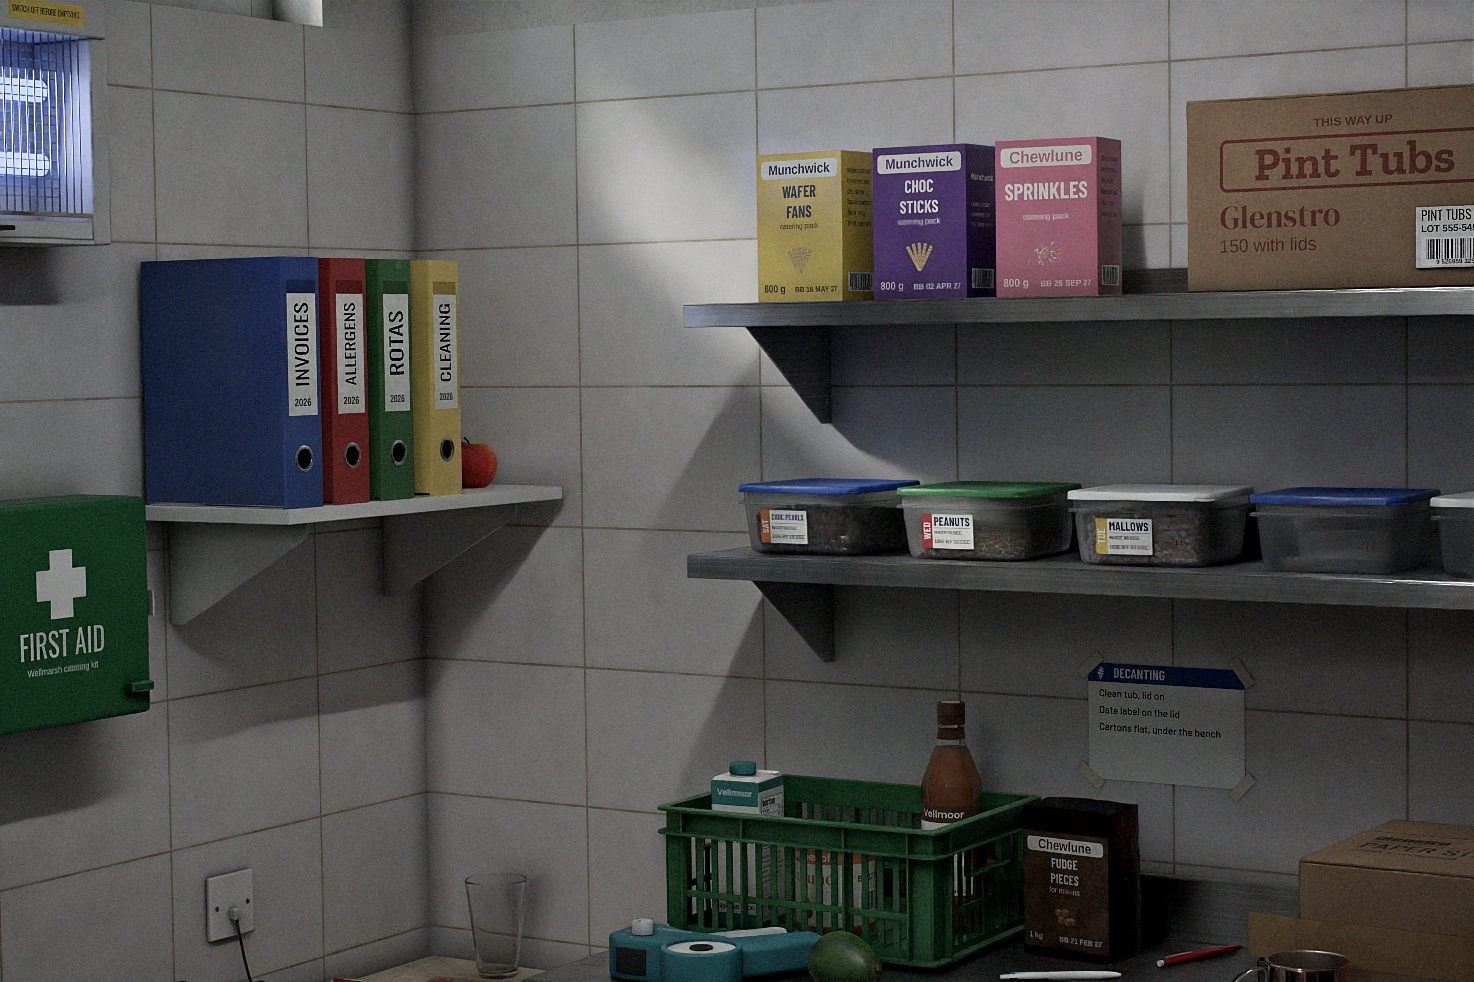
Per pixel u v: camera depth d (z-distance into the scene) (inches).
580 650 155.22
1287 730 133.10
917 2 141.78
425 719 161.37
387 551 157.64
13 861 134.45
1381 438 129.88
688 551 151.01
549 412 155.53
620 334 152.68
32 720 129.28
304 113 151.57
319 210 152.75
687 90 149.52
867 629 145.25
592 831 155.42
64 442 136.87
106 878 139.77
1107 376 137.19
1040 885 132.29
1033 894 132.51
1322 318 131.12
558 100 154.10
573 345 154.41
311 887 153.07
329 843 154.30
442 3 158.08
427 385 145.09
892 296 135.79
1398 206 119.37
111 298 139.43
